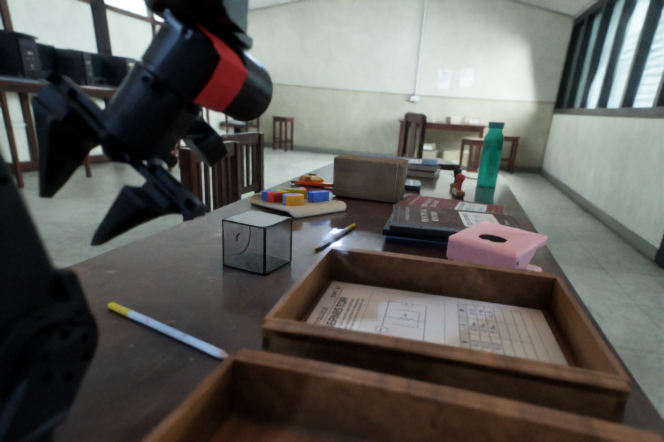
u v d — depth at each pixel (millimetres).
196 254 764
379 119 8537
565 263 3330
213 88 390
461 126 7741
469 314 599
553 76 7790
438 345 421
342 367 375
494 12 7700
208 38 405
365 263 668
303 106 8754
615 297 2775
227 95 409
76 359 288
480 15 7749
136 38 6186
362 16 8108
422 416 352
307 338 442
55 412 283
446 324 566
